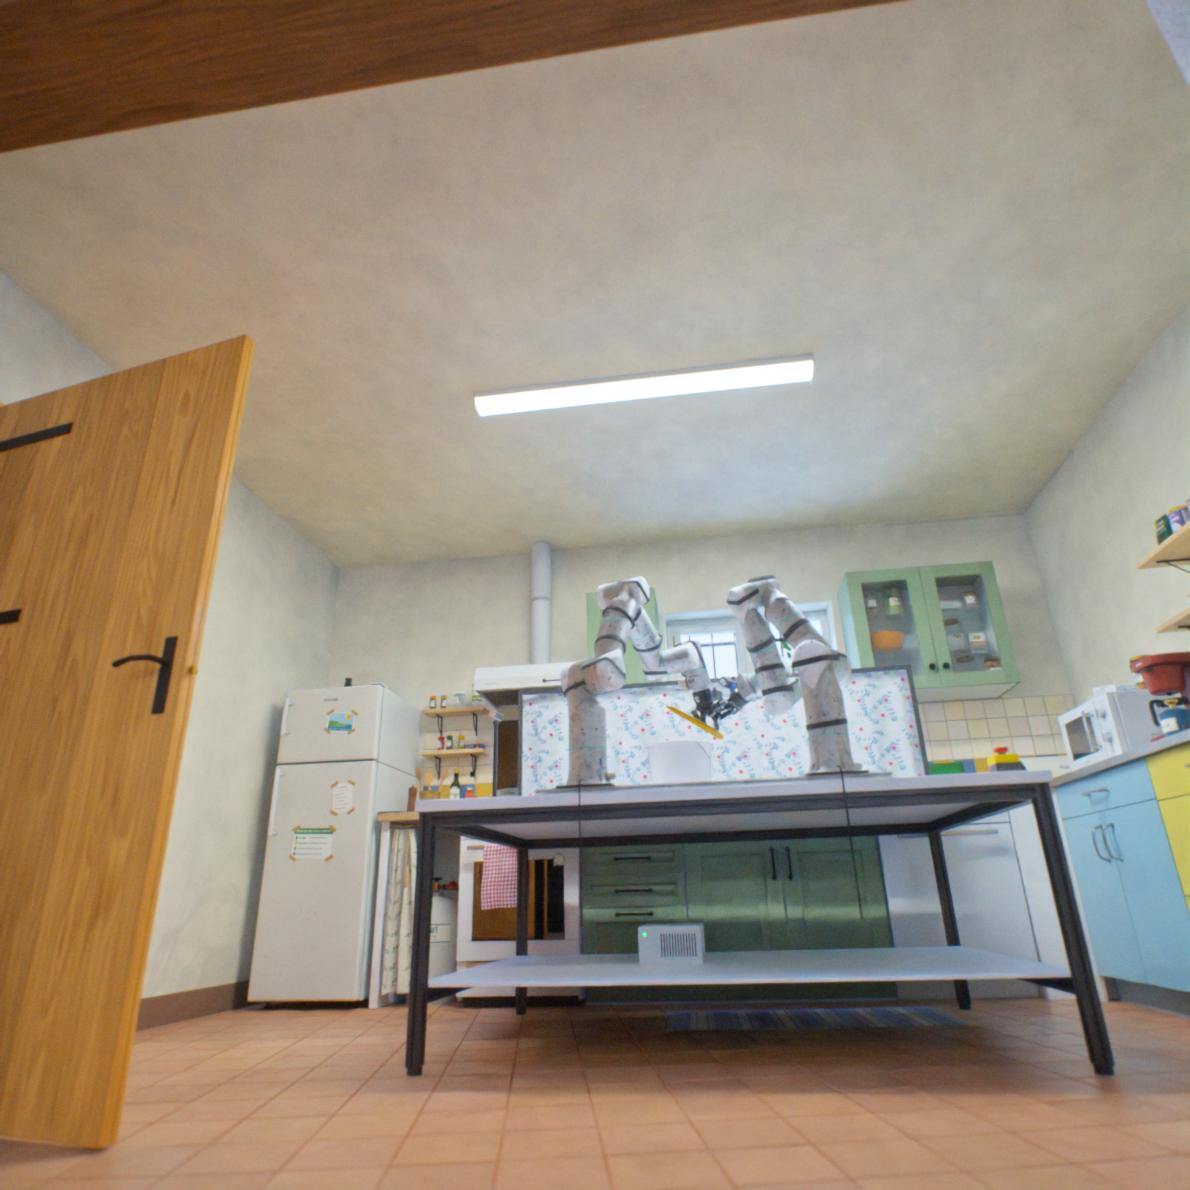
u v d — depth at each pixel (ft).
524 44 5.765
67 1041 5.303
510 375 10.965
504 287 9.389
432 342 10.276
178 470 7.050
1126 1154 4.363
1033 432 12.643
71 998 5.417
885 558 15.292
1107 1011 9.410
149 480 7.132
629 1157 4.636
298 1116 5.748
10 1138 5.277
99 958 5.459
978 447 13.035
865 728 11.666
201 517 6.730
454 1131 5.273
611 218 8.473
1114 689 10.384
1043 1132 4.837
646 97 7.190
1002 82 7.122
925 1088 6.039
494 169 7.864
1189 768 7.895
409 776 14.551
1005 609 14.567
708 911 11.644
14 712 6.620
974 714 13.911
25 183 7.848
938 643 13.435
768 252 8.974
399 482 13.646
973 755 13.668
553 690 12.586
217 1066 7.671
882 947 11.106
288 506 14.344
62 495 7.472
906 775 11.335
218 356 7.458
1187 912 8.220
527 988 11.527
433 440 12.445
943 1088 6.020
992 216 8.554
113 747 6.117
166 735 5.987
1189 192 8.297
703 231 8.669
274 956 12.092
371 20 5.577
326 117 7.290
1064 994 10.521
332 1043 8.844
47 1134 5.100
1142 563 10.098
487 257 8.943
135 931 5.443
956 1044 7.725
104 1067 5.142
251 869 12.873
